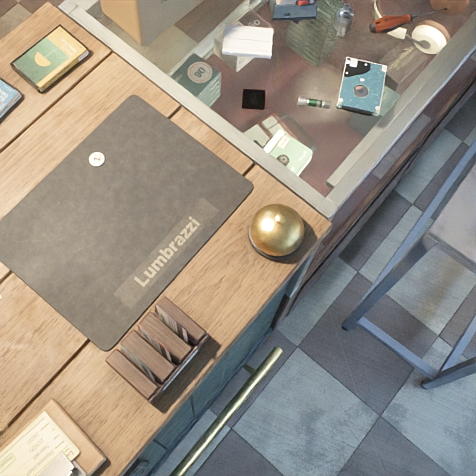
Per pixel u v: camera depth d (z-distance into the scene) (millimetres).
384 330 1897
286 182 1010
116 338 901
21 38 1074
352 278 1952
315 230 975
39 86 1024
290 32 1619
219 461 1748
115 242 951
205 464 1743
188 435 1768
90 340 899
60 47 1052
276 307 1471
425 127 1604
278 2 1080
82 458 832
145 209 972
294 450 1766
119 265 939
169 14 1065
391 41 1692
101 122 1024
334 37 1593
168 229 962
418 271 1967
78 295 920
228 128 1063
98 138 1011
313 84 1634
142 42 1065
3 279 929
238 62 1334
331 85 1635
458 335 1901
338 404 1815
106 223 961
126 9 1020
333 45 1633
